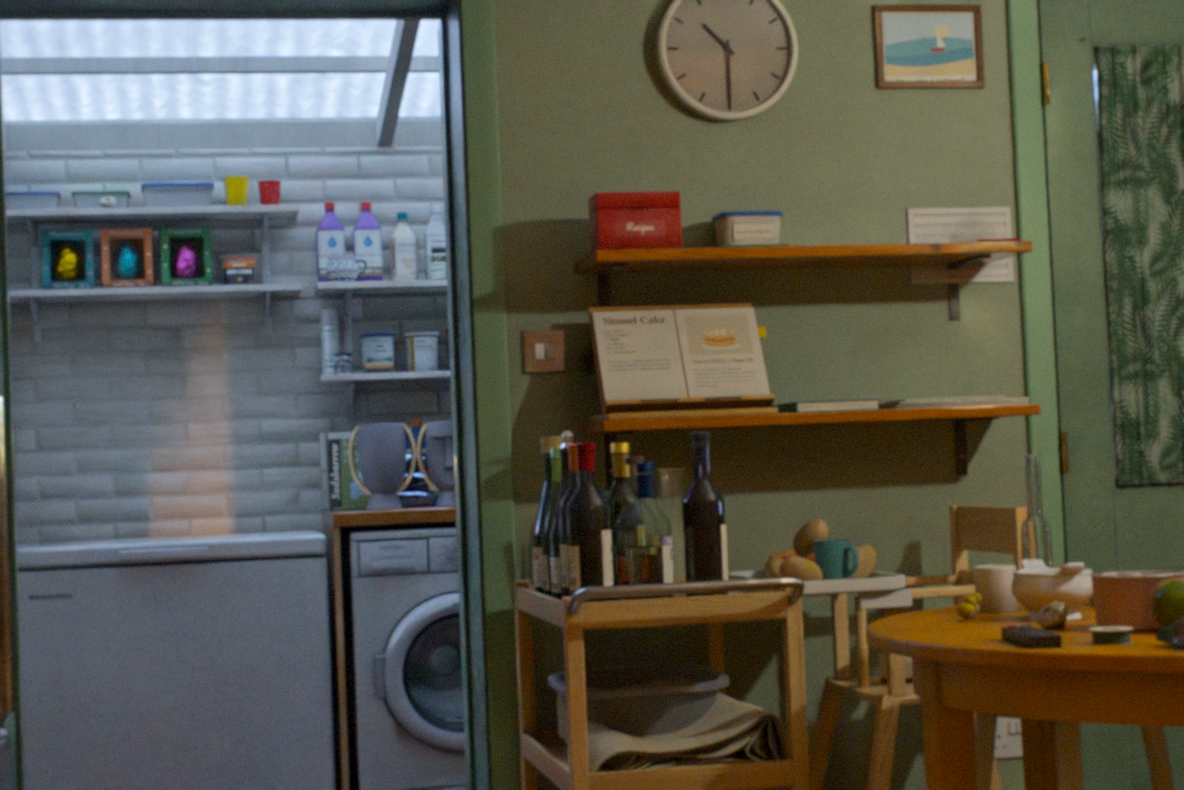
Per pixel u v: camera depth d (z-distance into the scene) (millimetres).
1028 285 4288
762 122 4214
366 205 6260
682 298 4166
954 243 4021
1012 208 4307
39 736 5495
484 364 4074
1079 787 3088
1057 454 4292
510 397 4092
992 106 4309
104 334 6172
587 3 4156
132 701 5544
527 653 3960
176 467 6194
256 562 5621
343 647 5673
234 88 6168
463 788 5702
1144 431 4330
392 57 5729
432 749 5695
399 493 5989
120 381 6174
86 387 6155
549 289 4116
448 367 6302
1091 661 2623
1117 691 2674
